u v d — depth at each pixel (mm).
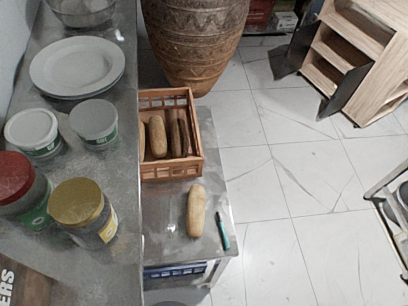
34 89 611
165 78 2545
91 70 633
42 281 382
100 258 435
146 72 2572
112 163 525
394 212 1749
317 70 2624
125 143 551
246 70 2672
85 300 403
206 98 2445
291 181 2059
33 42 693
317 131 2328
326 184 2064
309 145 2245
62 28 729
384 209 1957
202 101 2424
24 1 693
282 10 2873
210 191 1086
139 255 441
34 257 429
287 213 1923
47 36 709
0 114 552
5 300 293
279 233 1844
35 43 692
